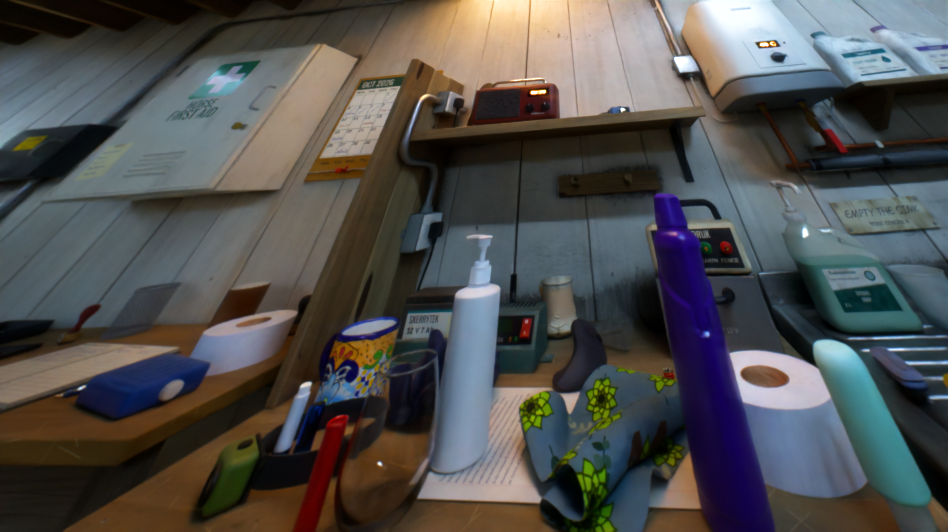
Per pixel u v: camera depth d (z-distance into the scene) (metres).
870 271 0.557
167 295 0.768
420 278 0.760
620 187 0.831
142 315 0.728
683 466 0.308
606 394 0.395
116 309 0.802
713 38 0.926
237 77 1.137
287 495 0.308
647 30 1.270
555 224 0.804
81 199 0.869
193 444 0.612
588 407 0.388
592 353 0.474
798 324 0.543
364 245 0.634
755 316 0.496
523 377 0.476
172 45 1.691
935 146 0.813
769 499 0.273
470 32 1.418
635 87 1.077
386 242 0.689
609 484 0.278
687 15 1.088
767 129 0.907
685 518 0.262
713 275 0.600
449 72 1.253
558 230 0.793
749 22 0.931
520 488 0.297
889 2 1.199
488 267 0.458
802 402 0.315
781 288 0.647
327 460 0.295
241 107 1.022
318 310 0.525
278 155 0.997
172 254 0.883
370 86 1.244
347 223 0.612
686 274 0.347
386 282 0.667
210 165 0.873
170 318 0.772
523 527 0.264
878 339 0.491
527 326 0.531
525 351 0.503
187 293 0.807
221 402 0.456
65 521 0.354
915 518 0.233
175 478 0.337
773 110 0.947
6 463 0.377
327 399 0.416
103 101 1.425
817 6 1.236
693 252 0.364
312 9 1.761
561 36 1.315
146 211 0.992
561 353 0.538
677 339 0.323
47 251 0.942
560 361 0.513
